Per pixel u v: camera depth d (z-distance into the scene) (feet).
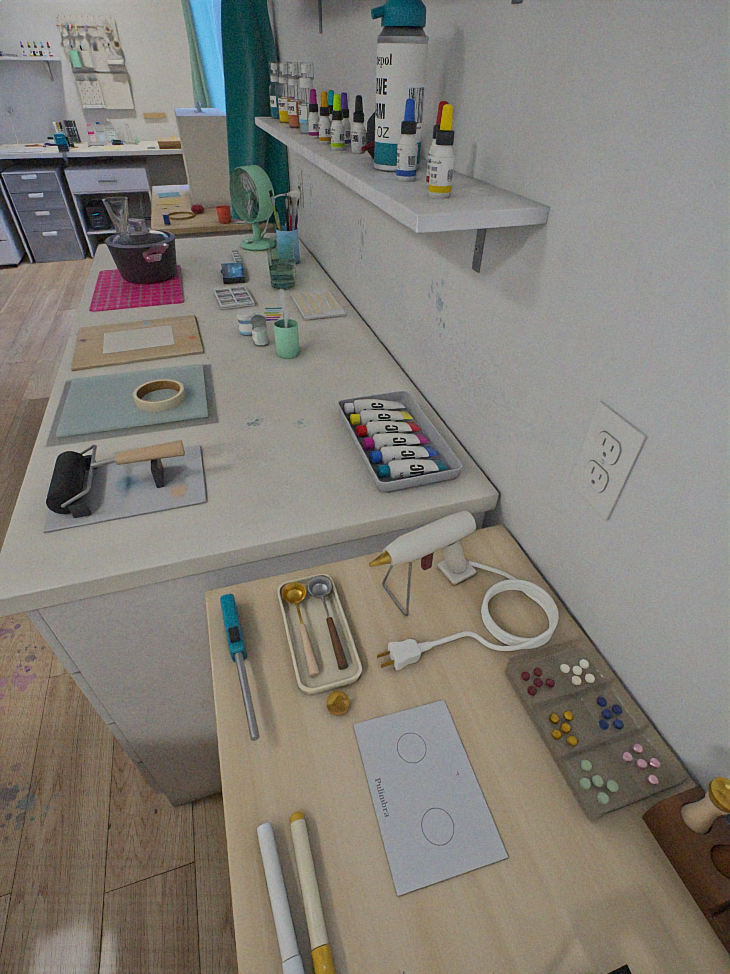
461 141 2.296
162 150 12.772
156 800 3.765
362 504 2.426
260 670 1.902
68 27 12.190
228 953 3.125
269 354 3.651
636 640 1.805
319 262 5.399
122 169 12.835
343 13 3.396
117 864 3.464
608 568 1.877
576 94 1.605
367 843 1.484
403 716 1.767
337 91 3.809
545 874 1.432
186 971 3.062
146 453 2.403
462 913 1.365
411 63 2.086
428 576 2.258
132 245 4.454
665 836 1.452
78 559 2.141
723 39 1.161
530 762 1.661
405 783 1.603
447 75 2.306
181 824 3.649
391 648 1.913
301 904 1.376
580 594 2.071
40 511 2.365
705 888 1.340
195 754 3.323
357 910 1.367
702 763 1.618
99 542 2.218
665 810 1.443
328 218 4.723
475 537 2.446
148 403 2.921
